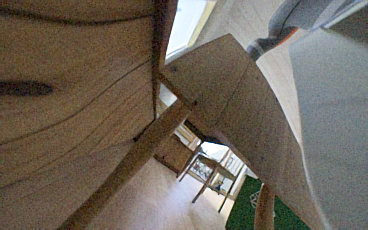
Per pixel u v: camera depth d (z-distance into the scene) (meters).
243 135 0.167
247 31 1.128
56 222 0.158
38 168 0.136
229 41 0.231
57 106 0.085
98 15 0.062
